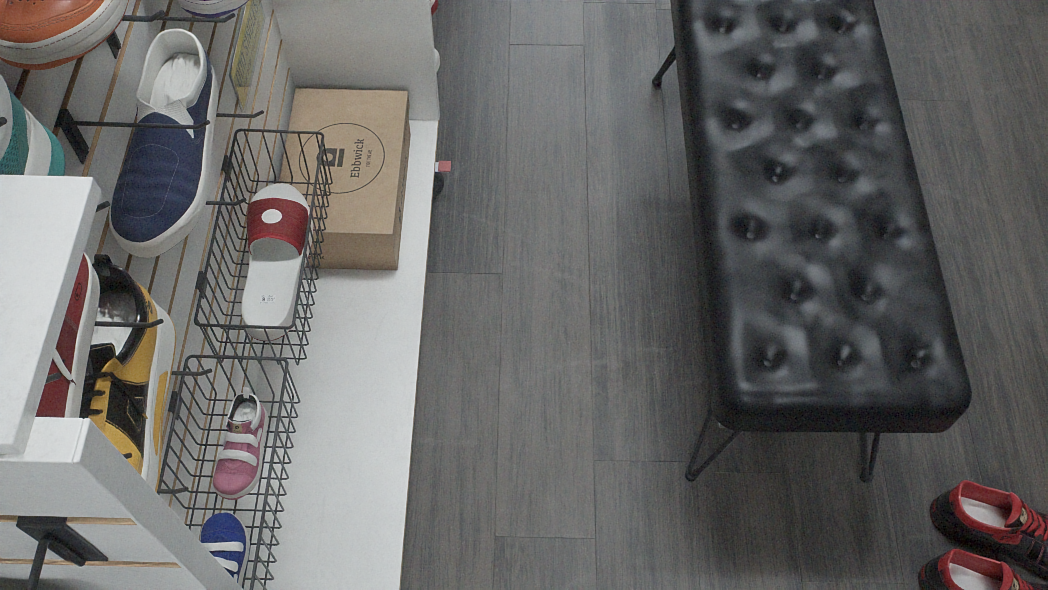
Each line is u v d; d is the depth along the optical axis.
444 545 1.776
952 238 2.132
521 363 1.964
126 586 0.586
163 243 1.086
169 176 1.097
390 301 1.865
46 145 0.762
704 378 1.953
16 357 0.419
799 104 1.738
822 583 1.750
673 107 2.310
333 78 1.989
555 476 1.845
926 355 1.499
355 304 1.860
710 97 1.739
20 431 0.406
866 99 1.744
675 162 2.227
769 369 1.485
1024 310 2.042
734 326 1.505
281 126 1.909
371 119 1.921
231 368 1.625
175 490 0.970
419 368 1.956
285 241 1.544
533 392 1.932
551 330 2.003
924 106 2.322
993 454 1.879
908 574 1.760
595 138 2.260
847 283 1.550
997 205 2.178
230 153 1.566
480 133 2.263
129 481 0.463
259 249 1.590
